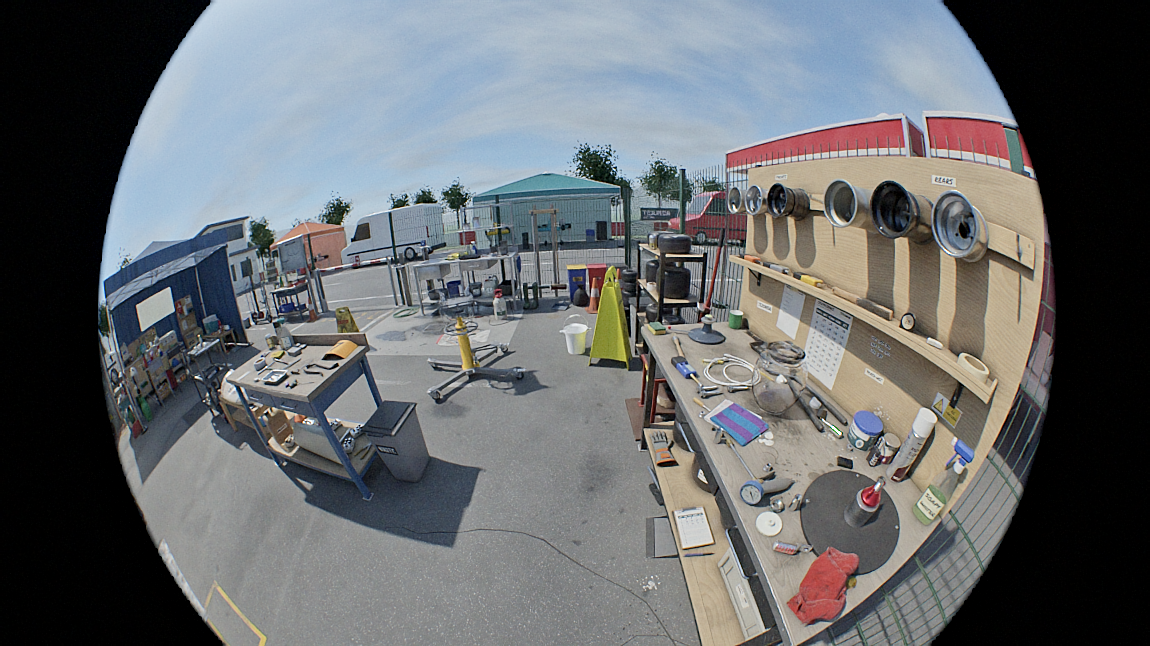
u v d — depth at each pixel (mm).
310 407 1044
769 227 1173
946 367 267
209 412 1434
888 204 414
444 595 846
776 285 1168
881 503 350
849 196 572
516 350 3264
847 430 635
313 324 4387
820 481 499
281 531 812
